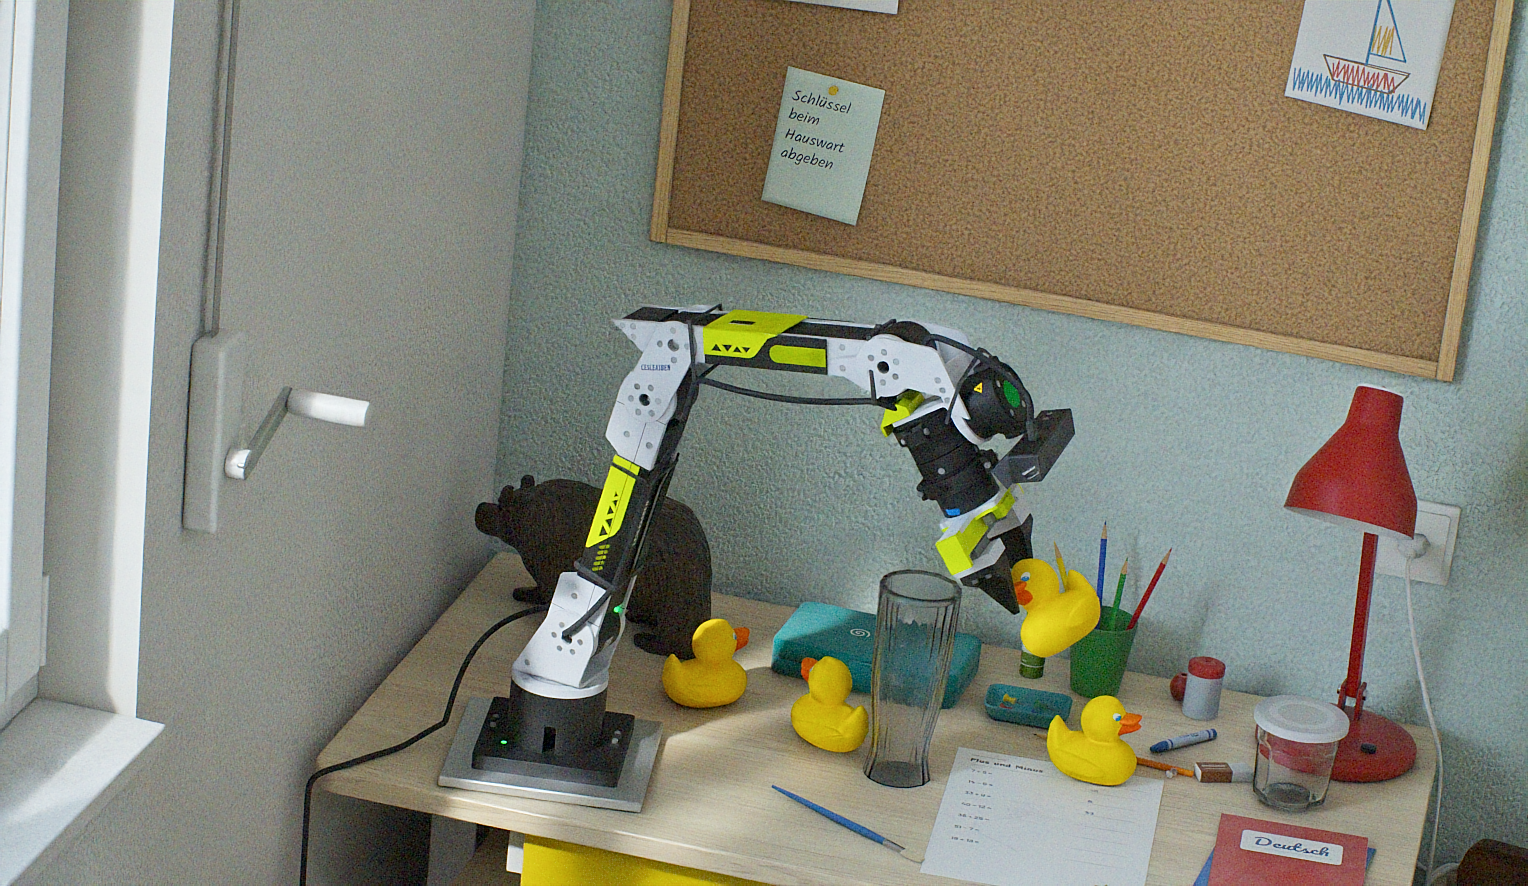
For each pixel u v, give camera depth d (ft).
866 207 13.217
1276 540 13.291
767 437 13.621
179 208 10.219
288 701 11.971
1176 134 12.871
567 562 13.146
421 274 12.558
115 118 10.028
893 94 13.063
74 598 10.525
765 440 13.627
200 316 10.541
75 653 10.582
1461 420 12.992
